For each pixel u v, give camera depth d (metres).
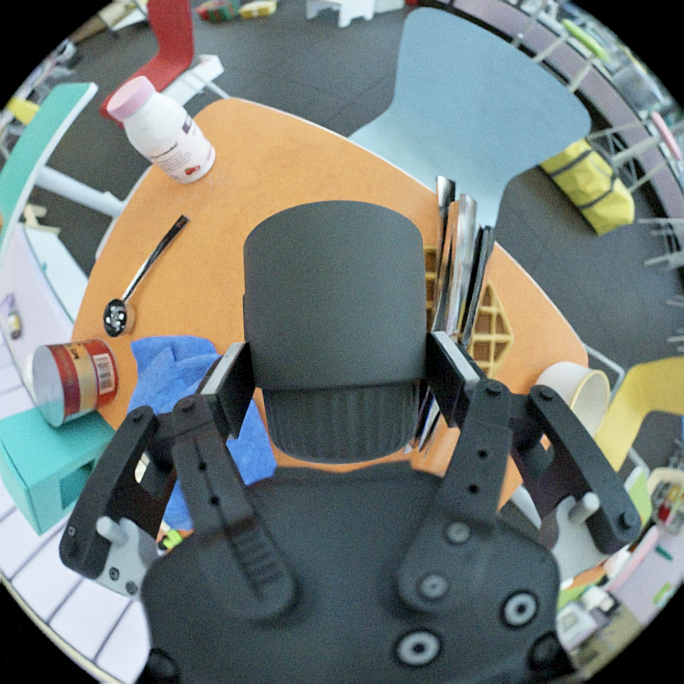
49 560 0.193
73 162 0.839
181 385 0.220
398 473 0.051
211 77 0.824
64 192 0.474
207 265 0.244
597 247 0.980
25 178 0.195
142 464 0.228
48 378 0.151
